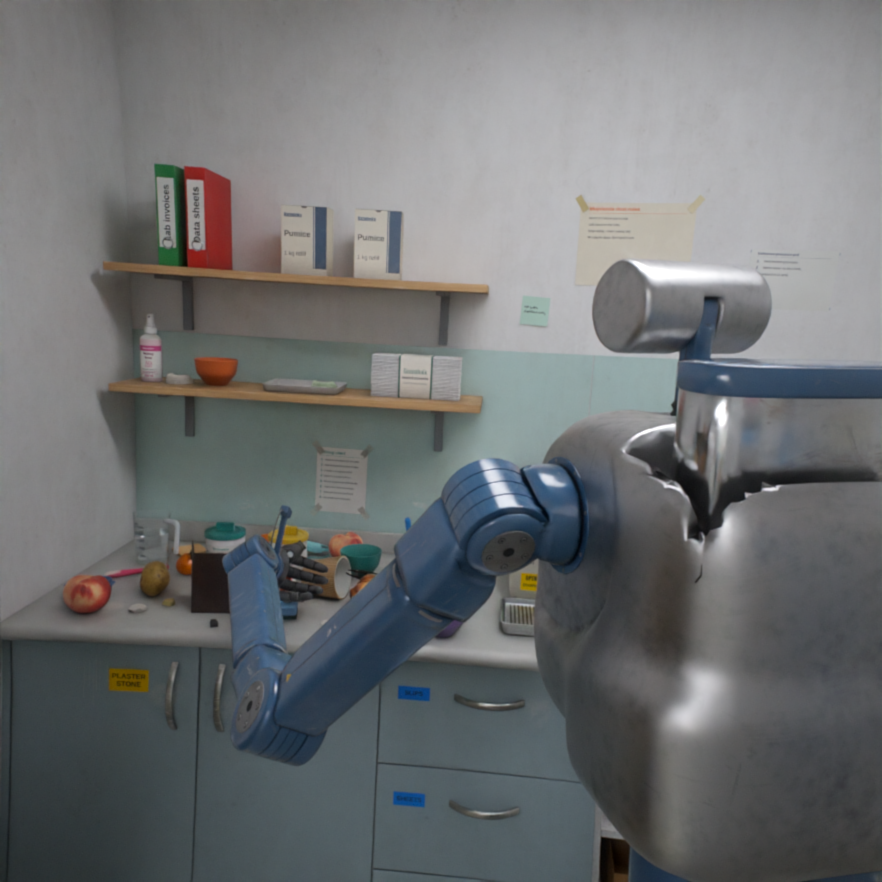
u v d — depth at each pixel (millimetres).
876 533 766
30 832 1838
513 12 2044
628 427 920
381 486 2267
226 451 2283
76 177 1950
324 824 1790
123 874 1841
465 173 2113
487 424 2214
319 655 1074
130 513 2300
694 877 770
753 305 1004
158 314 2236
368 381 2219
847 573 757
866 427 816
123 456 2235
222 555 1800
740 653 746
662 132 2064
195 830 1813
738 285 998
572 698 894
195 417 2272
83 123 1978
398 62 2082
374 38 2077
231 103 2129
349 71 2094
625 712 789
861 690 776
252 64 2109
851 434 812
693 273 977
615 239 2112
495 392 2198
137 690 1769
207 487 2305
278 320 2214
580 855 1757
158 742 1786
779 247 2090
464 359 2189
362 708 1740
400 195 2134
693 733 744
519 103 2076
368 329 2200
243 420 2264
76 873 1847
